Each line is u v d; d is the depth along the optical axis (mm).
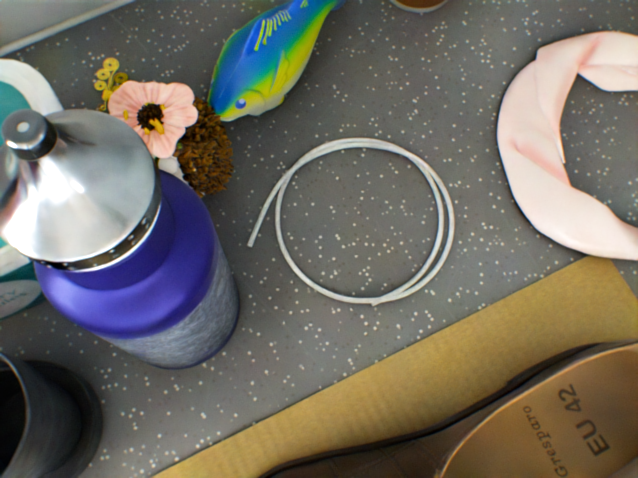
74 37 439
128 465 351
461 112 430
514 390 344
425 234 400
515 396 301
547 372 318
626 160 422
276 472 340
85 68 431
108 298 234
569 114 432
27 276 327
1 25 415
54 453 307
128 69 432
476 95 434
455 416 343
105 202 183
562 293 388
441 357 373
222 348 373
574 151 423
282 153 415
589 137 427
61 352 369
